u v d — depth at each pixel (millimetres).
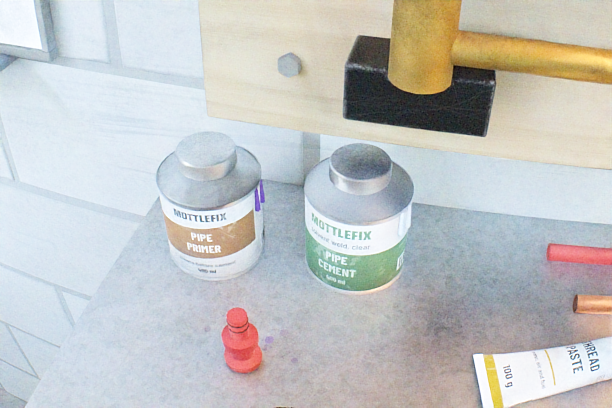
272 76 370
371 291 460
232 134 571
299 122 381
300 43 356
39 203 687
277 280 469
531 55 287
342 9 341
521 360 386
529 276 480
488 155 368
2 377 1048
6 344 940
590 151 353
